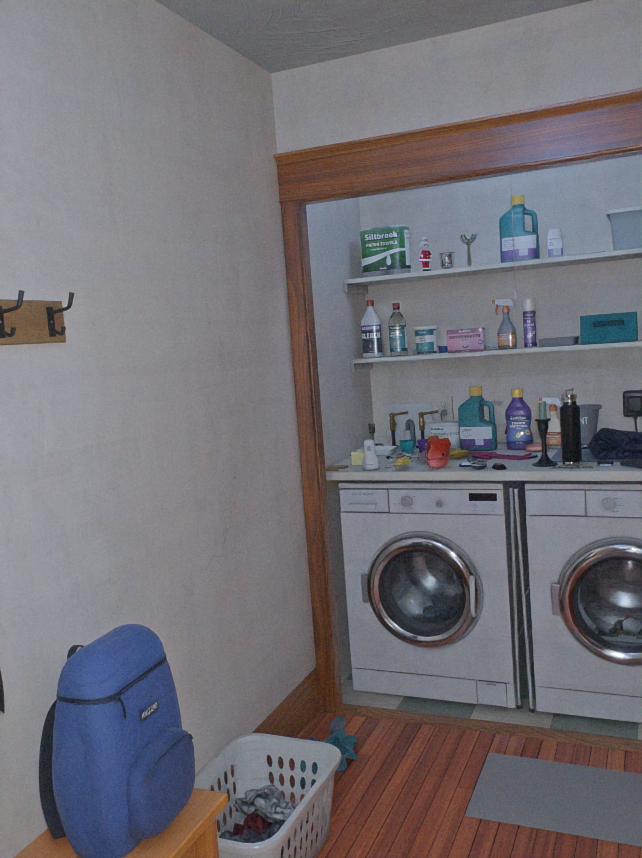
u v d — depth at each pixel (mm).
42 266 1930
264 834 2340
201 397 2572
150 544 2299
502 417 3837
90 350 2081
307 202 3123
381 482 3340
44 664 1903
